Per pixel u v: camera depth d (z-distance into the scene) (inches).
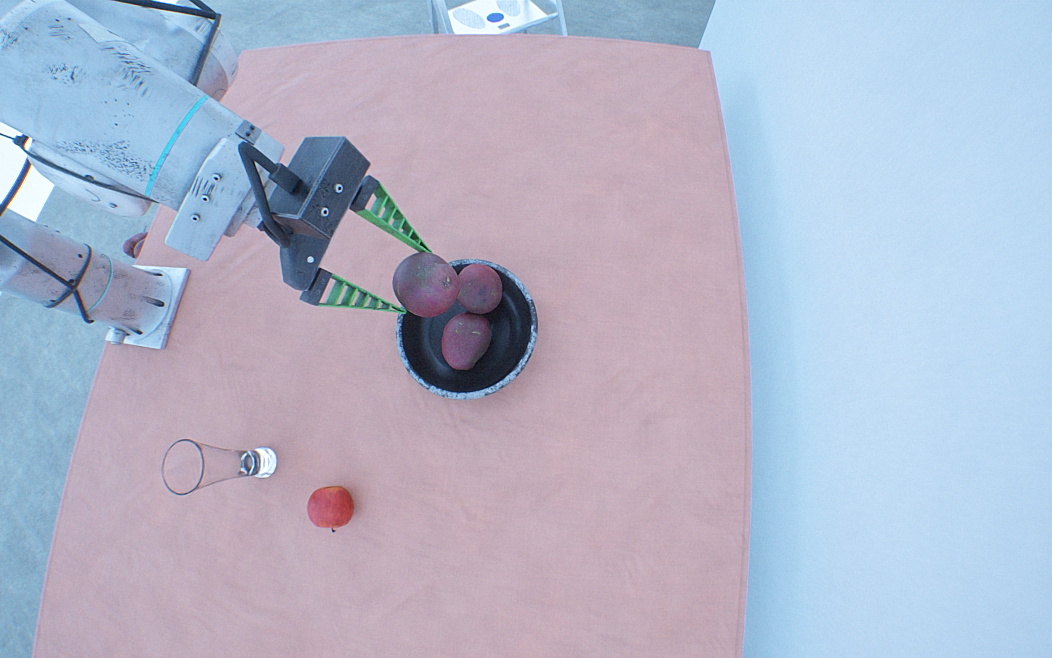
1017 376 9.96
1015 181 10.23
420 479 22.16
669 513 21.20
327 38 82.53
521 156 28.68
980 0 10.82
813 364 21.96
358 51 33.51
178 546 20.83
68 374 58.72
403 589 20.25
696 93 30.51
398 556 20.83
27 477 52.75
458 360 21.20
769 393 26.83
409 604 19.99
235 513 21.53
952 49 12.32
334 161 9.07
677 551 20.53
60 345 60.61
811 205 23.11
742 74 33.78
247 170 7.88
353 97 31.48
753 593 24.05
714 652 18.68
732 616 19.24
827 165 21.38
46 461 53.69
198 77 11.52
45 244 16.94
